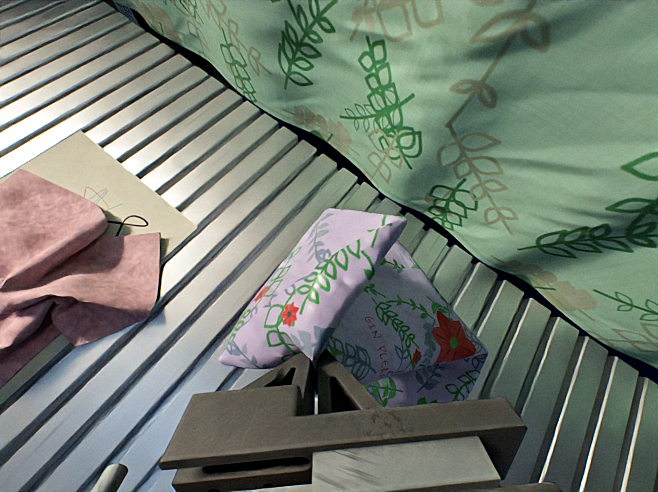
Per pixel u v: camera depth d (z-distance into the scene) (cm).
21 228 24.5
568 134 15.7
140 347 22.9
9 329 19.9
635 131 13.6
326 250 12.3
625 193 15.5
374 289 20.5
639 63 12.0
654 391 25.7
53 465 20.5
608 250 19.8
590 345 26.8
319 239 13.5
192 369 23.7
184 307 24.4
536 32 13.0
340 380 9.8
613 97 13.3
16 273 20.0
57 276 22.3
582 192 17.1
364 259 11.4
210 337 23.7
